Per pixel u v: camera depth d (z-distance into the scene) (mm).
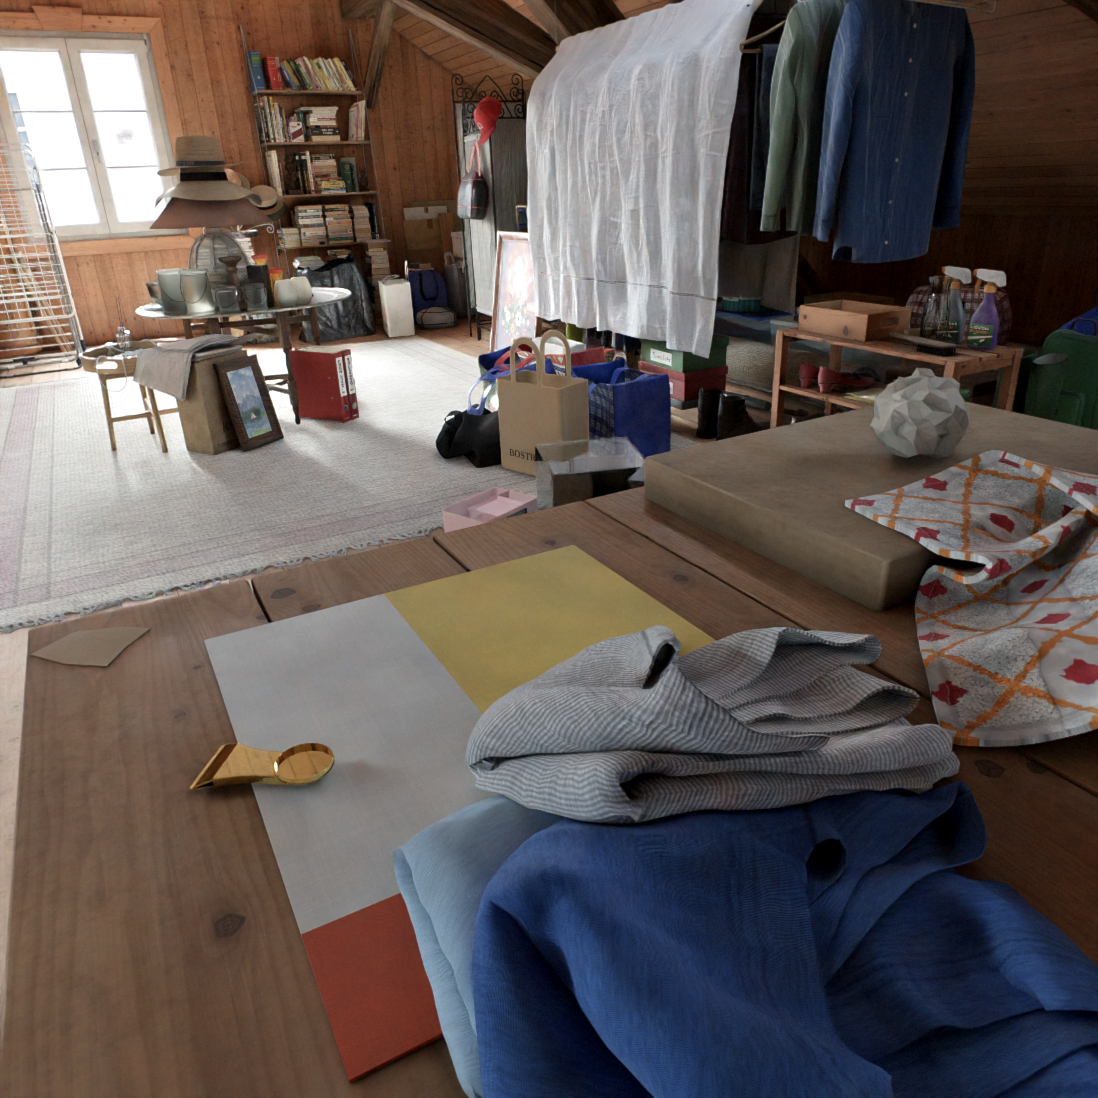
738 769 309
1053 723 369
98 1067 255
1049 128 3870
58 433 3892
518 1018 223
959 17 2438
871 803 317
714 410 3377
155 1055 258
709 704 291
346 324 6010
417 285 6362
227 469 3281
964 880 270
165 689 448
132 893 318
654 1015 214
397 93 6594
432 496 2903
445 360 5107
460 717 411
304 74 6111
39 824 355
